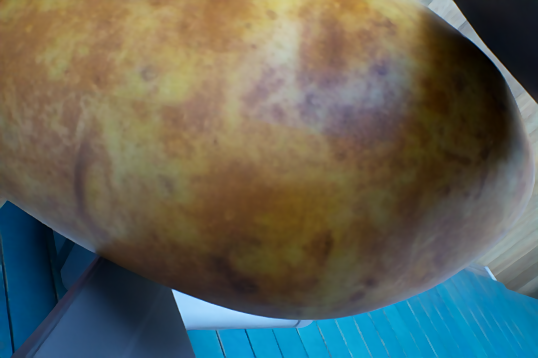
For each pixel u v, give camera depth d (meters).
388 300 0.100
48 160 0.093
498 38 0.094
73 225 0.098
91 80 0.090
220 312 1.039
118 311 0.107
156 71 0.088
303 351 1.690
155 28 0.091
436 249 0.096
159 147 0.087
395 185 0.089
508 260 3.337
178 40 0.090
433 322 2.357
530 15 0.073
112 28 0.092
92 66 0.090
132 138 0.088
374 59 0.092
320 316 0.100
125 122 0.088
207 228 0.089
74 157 0.091
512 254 3.301
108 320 0.104
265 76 0.088
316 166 0.087
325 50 0.092
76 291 0.103
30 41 0.094
